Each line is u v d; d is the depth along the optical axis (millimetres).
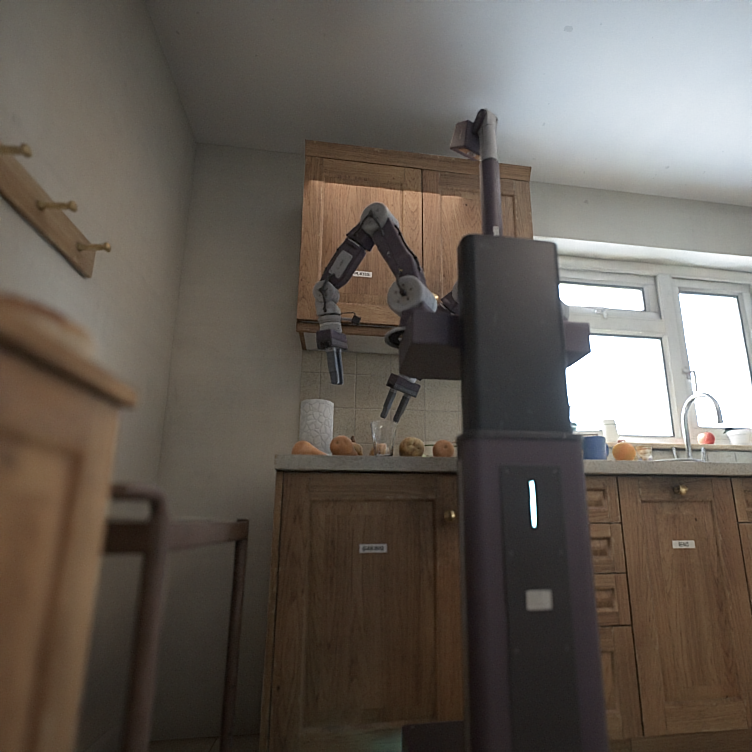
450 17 1590
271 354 1944
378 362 2002
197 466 1799
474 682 806
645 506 1417
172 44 1676
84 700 1300
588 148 2153
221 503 1783
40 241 1050
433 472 1333
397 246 1239
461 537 898
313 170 1806
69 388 415
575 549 873
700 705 1303
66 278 1153
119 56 1381
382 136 2081
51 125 1076
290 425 1891
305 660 1178
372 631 1212
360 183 1833
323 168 1815
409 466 1282
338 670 1179
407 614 1234
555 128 2042
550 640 826
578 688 817
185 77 1801
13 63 949
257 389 1902
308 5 1551
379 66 1761
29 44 994
